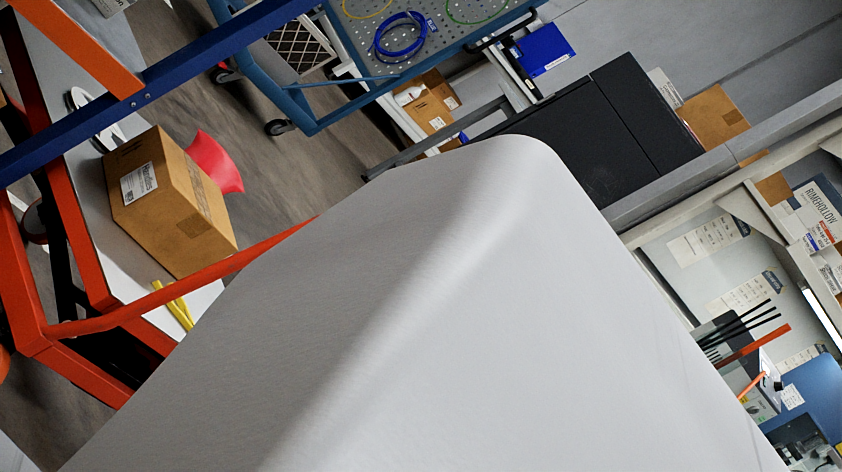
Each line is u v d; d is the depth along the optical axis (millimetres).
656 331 154
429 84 9494
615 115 4684
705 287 4713
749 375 4385
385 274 121
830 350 5202
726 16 10336
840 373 4751
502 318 121
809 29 10677
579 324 133
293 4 2752
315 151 7140
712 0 10187
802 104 4327
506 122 4838
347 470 102
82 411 3200
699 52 10510
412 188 150
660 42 10325
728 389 169
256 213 5484
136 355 2878
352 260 131
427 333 112
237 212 5267
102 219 2844
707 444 147
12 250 2823
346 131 8230
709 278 4685
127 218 2896
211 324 131
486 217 130
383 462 104
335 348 111
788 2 10419
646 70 10480
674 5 10115
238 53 6149
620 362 137
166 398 119
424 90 9386
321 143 7393
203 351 125
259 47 6351
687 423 145
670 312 165
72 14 2644
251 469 100
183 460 107
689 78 10668
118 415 121
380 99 9016
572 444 122
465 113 10253
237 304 134
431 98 9403
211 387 116
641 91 4691
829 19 10661
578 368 128
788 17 10526
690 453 141
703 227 4491
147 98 2805
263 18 2754
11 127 3067
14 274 2790
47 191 2934
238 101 6364
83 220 2769
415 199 144
